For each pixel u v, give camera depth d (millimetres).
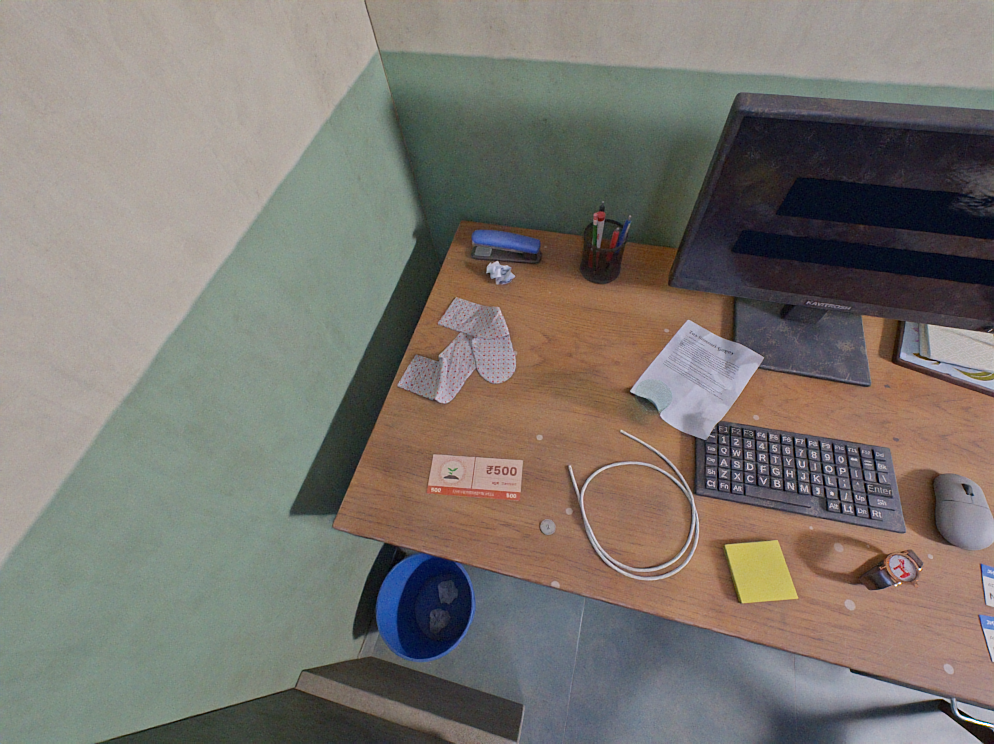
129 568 495
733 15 607
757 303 852
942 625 596
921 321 711
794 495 673
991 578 618
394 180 903
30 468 386
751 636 604
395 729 815
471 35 708
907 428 729
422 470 745
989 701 555
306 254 684
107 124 394
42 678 428
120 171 411
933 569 629
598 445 747
